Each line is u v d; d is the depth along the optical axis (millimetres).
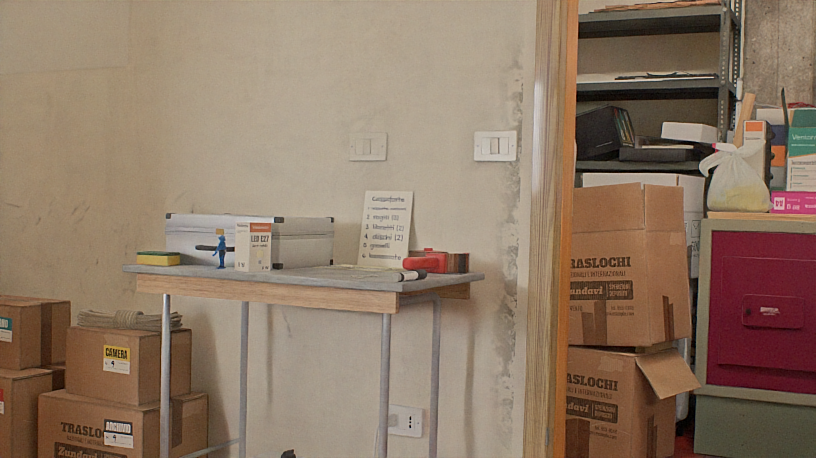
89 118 3066
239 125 2794
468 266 2344
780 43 3903
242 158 2790
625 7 3979
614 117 4030
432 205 2512
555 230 2314
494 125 2430
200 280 2265
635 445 3180
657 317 3180
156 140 2938
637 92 4282
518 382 2409
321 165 2667
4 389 2720
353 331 2626
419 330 2534
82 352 2719
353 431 2630
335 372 2654
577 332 3313
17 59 3217
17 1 3216
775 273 3258
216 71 2830
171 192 2913
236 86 2797
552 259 2313
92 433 2640
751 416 3323
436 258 2311
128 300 2998
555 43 2302
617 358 3190
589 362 3265
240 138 2793
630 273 3177
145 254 2348
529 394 2342
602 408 3229
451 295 2415
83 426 2655
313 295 2121
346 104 2628
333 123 2647
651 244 3174
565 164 2375
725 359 3337
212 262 2383
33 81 3183
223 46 2818
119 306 3016
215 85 2832
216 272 2211
